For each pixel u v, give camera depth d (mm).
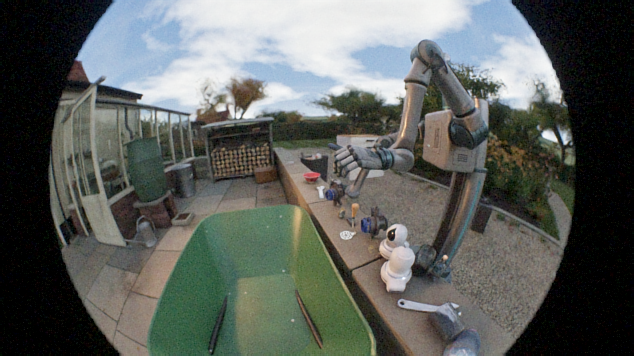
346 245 557
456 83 270
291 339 336
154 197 1217
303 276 586
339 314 319
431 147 570
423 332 175
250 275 623
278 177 3328
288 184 1915
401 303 283
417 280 341
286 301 504
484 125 266
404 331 199
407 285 335
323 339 310
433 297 263
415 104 337
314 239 606
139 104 1133
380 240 563
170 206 1512
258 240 737
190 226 1458
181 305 266
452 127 393
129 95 1792
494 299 261
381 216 536
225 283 547
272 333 354
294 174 1537
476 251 717
